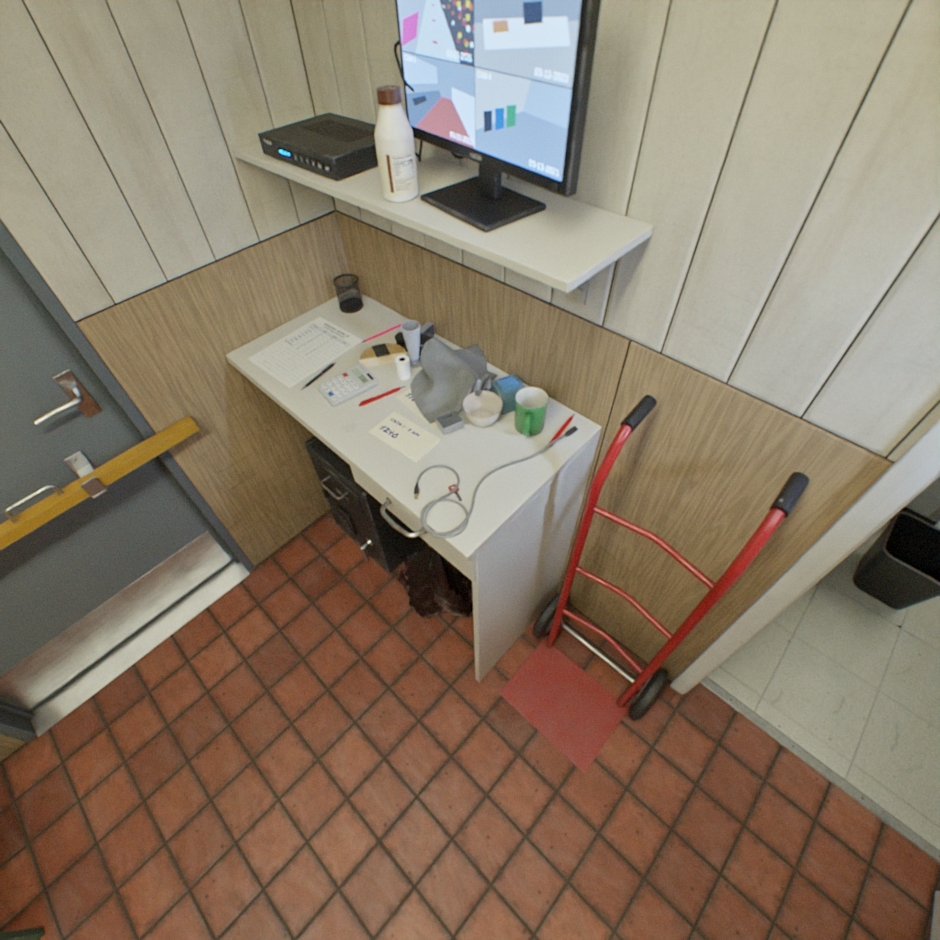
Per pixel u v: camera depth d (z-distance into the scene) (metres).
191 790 1.542
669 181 0.770
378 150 0.862
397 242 1.362
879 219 0.613
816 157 0.622
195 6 0.991
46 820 1.494
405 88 0.884
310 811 1.498
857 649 1.752
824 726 1.595
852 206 0.625
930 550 1.812
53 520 1.419
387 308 1.589
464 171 1.018
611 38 0.708
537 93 0.669
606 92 0.757
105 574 1.645
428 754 1.592
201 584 2.018
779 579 1.069
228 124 1.152
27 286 1.081
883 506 0.811
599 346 1.071
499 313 1.238
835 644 1.768
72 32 0.881
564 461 1.140
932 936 1.240
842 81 0.564
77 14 0.874
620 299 0.964
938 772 1.493
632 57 0.703
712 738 1.590
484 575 1.130
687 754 1.562
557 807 1.484
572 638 1.827
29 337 1.150
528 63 0.656
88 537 1.530
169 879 1.394
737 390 0.902
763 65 0.606
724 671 1.725
